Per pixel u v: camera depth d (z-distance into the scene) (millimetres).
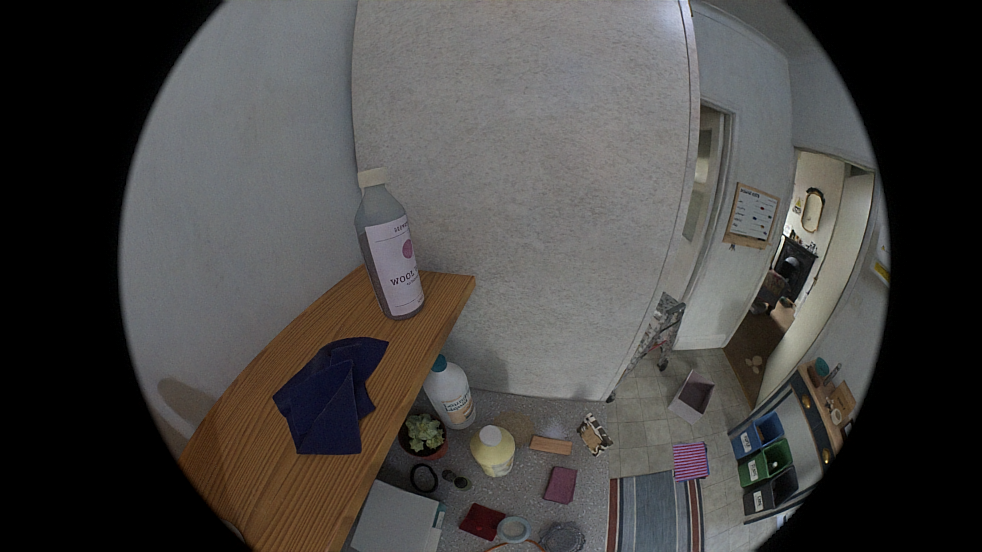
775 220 913
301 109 220
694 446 833
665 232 312
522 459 423
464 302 350
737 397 1013
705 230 1241
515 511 298
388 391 191
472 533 239
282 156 217
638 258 344
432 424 416
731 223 1049
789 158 656
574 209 331
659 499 606
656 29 161
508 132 295
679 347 1619
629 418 1177
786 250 1906
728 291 1288
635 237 329
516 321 461
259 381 154
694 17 478
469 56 243
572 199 324
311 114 244
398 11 201
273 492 53
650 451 920
